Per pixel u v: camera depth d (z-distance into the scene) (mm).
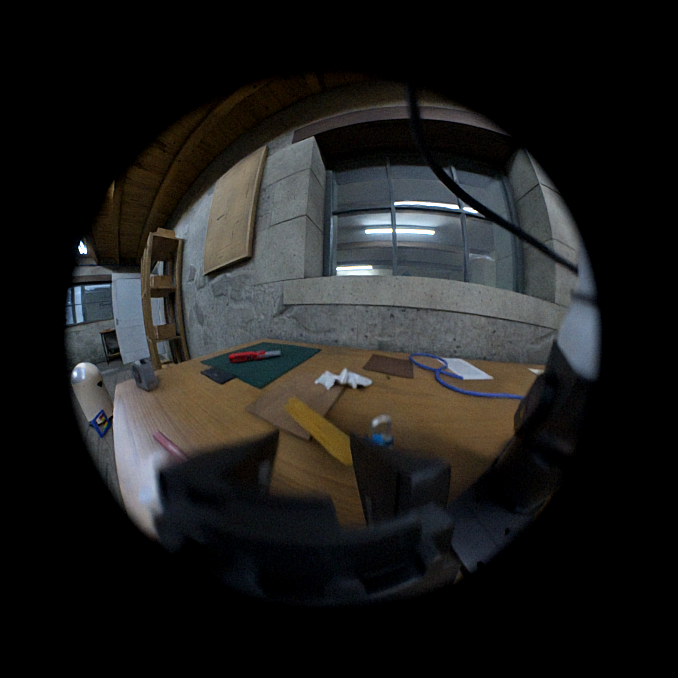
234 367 352
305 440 156
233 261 723
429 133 277
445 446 129
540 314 281
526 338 335
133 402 126
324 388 277
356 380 283
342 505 82
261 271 699
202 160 608
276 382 298
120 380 954
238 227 659
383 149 478
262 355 423
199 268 936
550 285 240
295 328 701
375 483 52
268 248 657
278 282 680
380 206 629
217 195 679
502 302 361
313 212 606
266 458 67
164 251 1032
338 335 634
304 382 297
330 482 105
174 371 279
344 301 589
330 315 627
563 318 211
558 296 212
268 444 73
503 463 58
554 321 244
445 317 471
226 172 649
